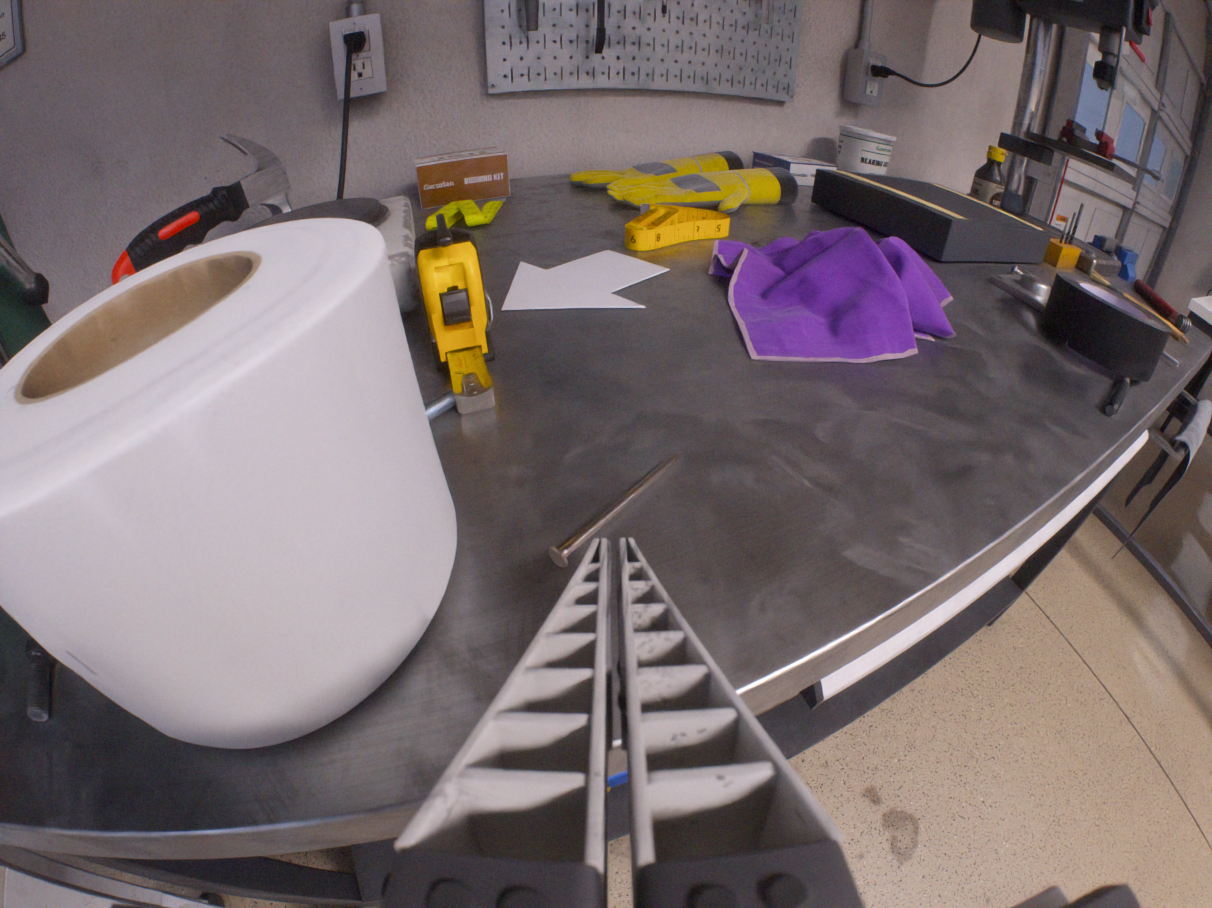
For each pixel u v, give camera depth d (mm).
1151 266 1929
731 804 53
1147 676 831
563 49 586
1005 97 886
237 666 87
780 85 723
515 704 72
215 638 80
